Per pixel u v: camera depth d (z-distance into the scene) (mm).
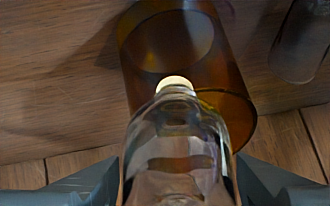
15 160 681
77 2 555
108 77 621
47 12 558
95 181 236
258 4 587
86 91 629
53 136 665
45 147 675
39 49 584
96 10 564
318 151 664
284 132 677
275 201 212
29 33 570
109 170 253
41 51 586
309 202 195
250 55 629
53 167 676
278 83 662
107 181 250
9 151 670
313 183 226
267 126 682
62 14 562
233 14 591
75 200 206
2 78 601
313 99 687
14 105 627
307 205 195
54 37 578
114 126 669
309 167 655
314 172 652
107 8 565
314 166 655
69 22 569
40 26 567
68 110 643
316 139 670
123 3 564
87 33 580
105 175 246
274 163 660
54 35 576
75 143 677
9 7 548
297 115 686
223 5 582
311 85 671
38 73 604
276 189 222
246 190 253
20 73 600
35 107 633
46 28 569
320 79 667
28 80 608
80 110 645
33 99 625
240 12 590
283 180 230
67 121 653
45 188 229
